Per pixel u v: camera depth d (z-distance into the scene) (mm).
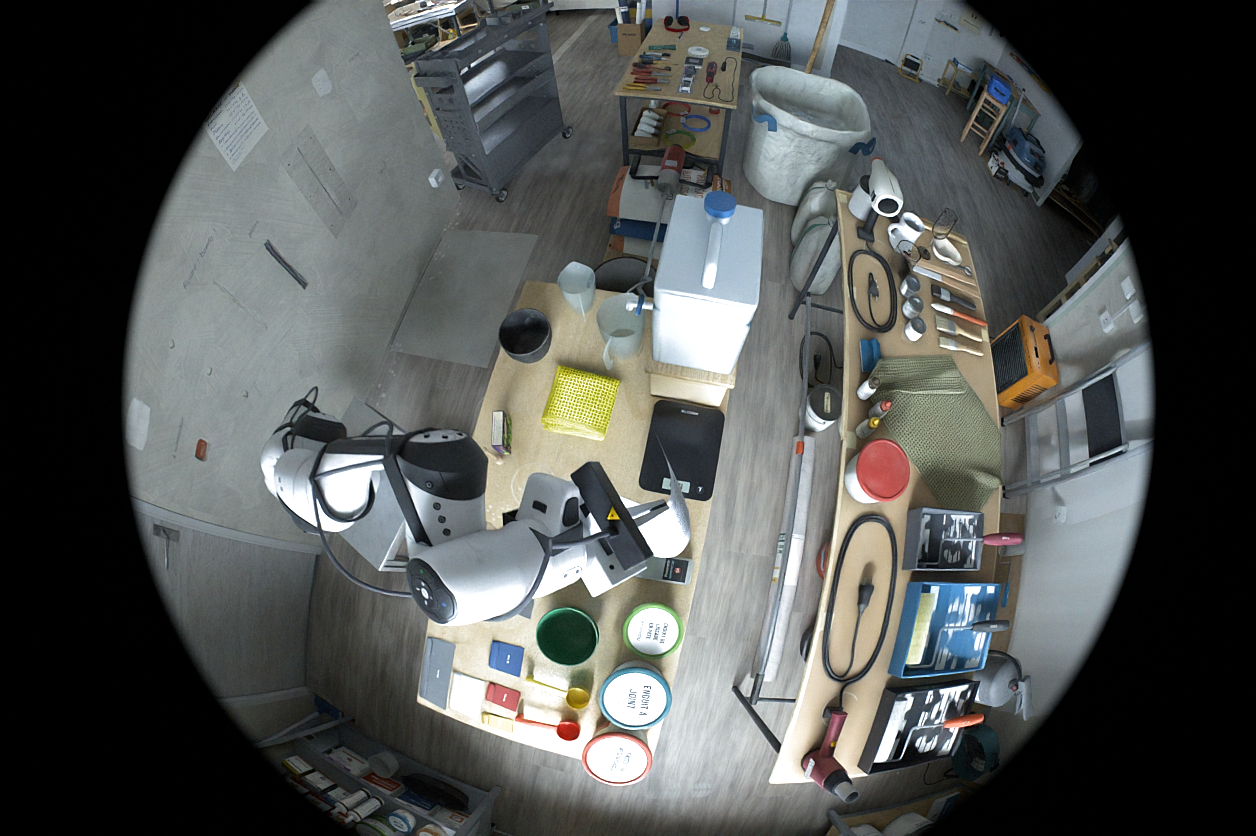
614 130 2570
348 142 1317
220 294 917
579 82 2842
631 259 1864
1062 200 2413
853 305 1147
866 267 1200
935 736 685
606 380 1089
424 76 1502
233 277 961
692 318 748
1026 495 1682
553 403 1078
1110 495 983
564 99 2748
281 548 1385
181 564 774
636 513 604
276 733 1005
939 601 858
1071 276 2126
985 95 2097
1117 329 1015
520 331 1148
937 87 3145
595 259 2183
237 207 873
